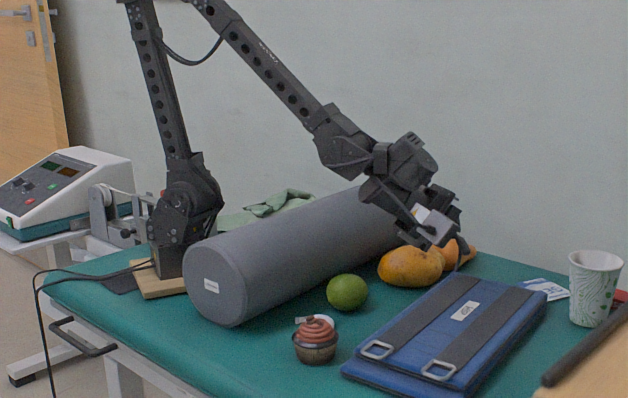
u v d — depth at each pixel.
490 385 0.876
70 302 1.176
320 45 1.604
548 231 1.325
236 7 1.770
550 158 1.281
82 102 2.484
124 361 1.229
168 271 1.164
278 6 1.664
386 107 1.518
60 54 2.500
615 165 1.200
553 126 1.259
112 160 1.803
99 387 1.956
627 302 0.655
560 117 1.245
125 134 2.334
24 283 2.665
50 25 2.255
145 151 2.274
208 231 1.208
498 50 1.294
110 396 1.305
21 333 2.272
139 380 1.294
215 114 1.955
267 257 1.009
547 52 1.229
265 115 1.807
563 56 1.211
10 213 1.682
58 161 1.862
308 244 1.072
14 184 1.800
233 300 0.990
